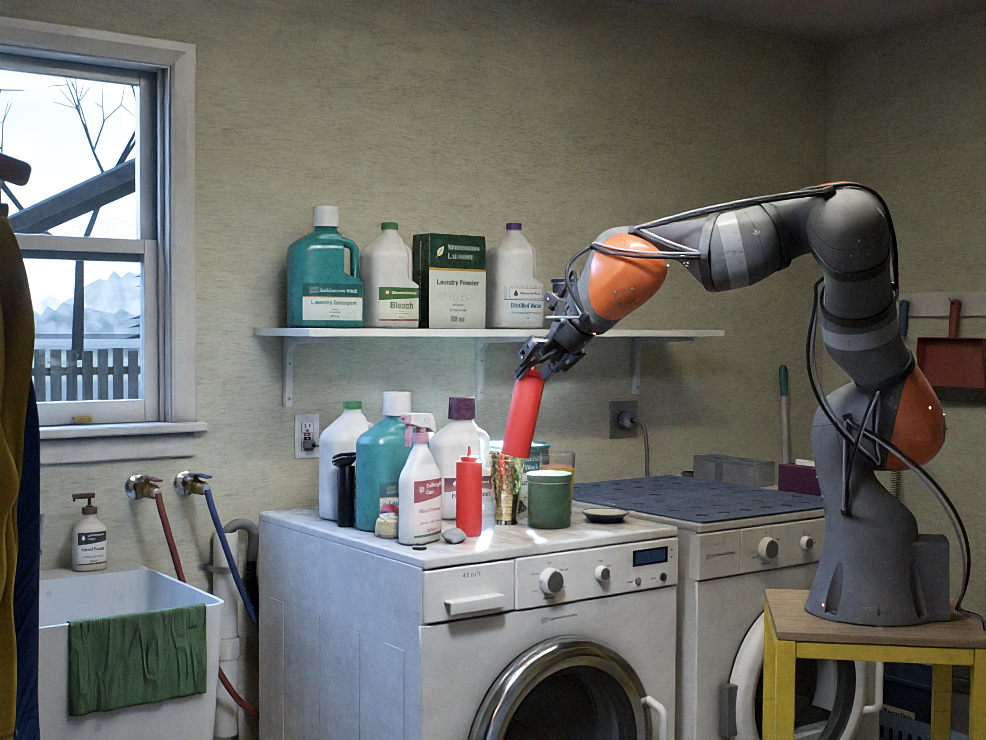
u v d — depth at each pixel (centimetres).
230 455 310.5
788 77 428.1
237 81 308.2
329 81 323.3
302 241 302.2
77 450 286.4
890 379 224.2
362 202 330.4
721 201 410.7
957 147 398.9
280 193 316.2
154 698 240.9
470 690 248.7
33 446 128.5
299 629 282.8
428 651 242.4
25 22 276.2
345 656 265.6
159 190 300.1
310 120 320.5
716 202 409.3
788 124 428.9
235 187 308.8
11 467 112.2
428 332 308.4
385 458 268.7
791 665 223.3
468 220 350.8
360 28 328.2
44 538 284.1
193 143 300.4
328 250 303.1
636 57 386.3
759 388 424.7
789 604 245.3
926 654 219.9
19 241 282.4
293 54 317.0
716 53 407.0
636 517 301.9
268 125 313.5
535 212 364.9
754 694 292.1
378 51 331.7
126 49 290.2
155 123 303.5
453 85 346.3
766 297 425.3
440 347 346.7
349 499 276.1
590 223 377.5
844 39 431.9
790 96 429.1
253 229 312.1
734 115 413.0
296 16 317.1
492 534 268.2
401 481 254.0
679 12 396.5
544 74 365.1
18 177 99.8
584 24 373.5
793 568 305.5
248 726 315.9
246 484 313.3
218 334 307.5
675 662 291.8
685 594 289.0
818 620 232.0
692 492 335.6
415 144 339.6
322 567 273.5
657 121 392.5
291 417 320.1
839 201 212.2
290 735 287.4
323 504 286.8
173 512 302.2
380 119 332.8
